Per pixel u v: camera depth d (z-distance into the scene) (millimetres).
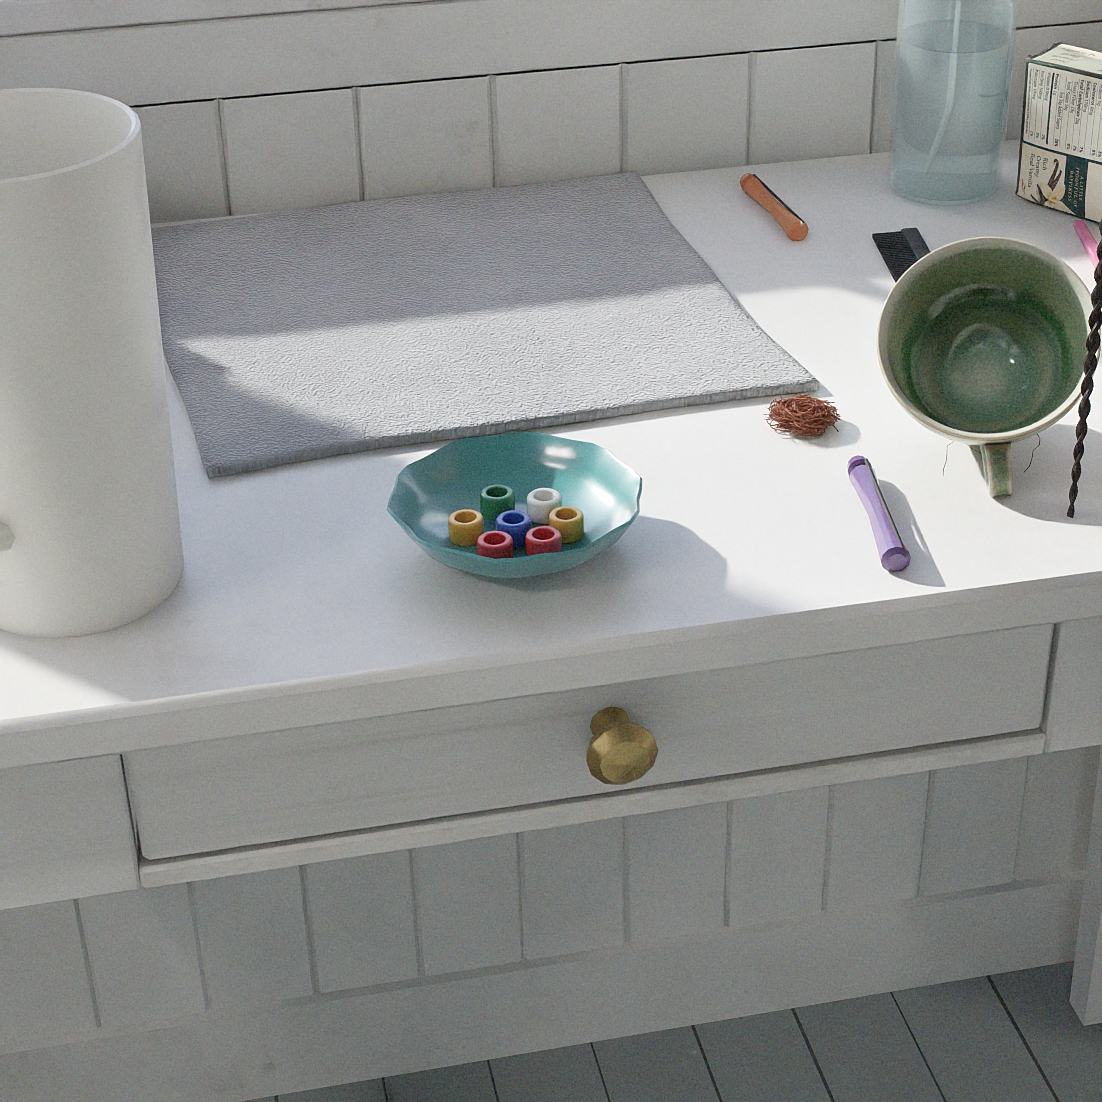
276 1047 1587
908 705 928
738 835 1588
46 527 809
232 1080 1596
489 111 1248
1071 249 1156
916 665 917
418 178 1258
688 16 1245
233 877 1506
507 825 916
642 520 911
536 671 829
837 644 854
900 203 1220
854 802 1595
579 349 1051
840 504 919
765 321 1084
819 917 1644
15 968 1508
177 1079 1583
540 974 1606
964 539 892
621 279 1125
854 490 930
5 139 823
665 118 1272
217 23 1189
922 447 963
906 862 1639
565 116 1258
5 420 782
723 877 1607
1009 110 1318
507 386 1016
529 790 908
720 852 1593
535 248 1164
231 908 1521
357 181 1251
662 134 1277
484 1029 1623
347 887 1533
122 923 1507
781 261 1151
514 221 1199
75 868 879
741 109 1279
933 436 972
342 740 873
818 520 908
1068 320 948
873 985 1689
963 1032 1656
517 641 831
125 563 832
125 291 781
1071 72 1157
